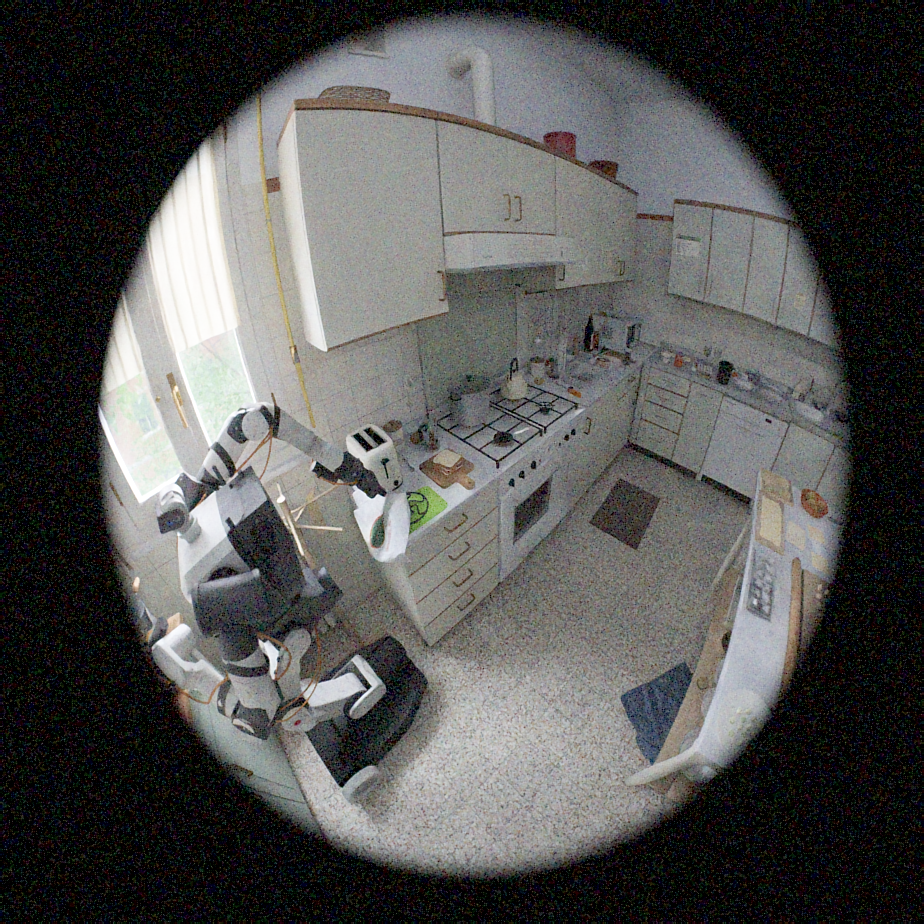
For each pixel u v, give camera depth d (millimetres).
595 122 1850
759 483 1136
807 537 826
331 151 664
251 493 603
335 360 1241
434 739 1152
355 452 1187
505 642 1552
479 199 1089
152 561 816
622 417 2447
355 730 1045
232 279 827
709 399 2073
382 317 1000
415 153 839
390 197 852
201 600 377
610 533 2095
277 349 1043
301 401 1186
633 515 2205
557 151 1262
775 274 1467
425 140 840
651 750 918
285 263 949
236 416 674
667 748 820
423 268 1042
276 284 954
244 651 418
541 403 1887
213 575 464
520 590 1815
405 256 975
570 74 1481
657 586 1697
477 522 1357
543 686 1334
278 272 917
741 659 586
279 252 917
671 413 2388
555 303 2240
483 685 1366
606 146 2056
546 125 1544
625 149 2149
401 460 1447
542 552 2035
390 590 1672
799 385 1709
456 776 1012
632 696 1151
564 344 2135
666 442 2515
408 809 883
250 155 687
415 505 1176
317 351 1169
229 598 412
